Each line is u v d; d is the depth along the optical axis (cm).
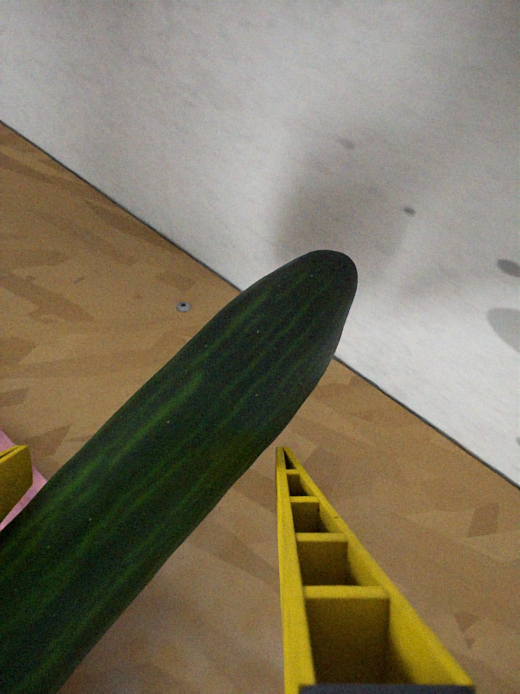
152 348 22.4
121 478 10.3
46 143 32.4
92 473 10.4
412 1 13.2
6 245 25.7
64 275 24.8
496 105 13.2
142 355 22.0
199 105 20.8
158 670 14.0
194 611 15.2
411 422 21.7
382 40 14.3
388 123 15.6
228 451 11.2
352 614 6.3
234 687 14.0
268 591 15.9
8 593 9.5
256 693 14.0
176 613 15.1
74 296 23.9
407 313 19.4
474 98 13.5
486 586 17.1
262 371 11.5
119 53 22.5
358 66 15.2
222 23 17.8
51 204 28.9
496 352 17.6
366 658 6.5
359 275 20.0
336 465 19.6
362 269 19.7
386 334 20.8
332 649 6.4
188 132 22.3
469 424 20.4
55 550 9.8
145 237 28.1
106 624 10.5
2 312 22.5
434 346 19.4
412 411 22.4
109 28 22.0
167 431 10.6
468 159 14.5
